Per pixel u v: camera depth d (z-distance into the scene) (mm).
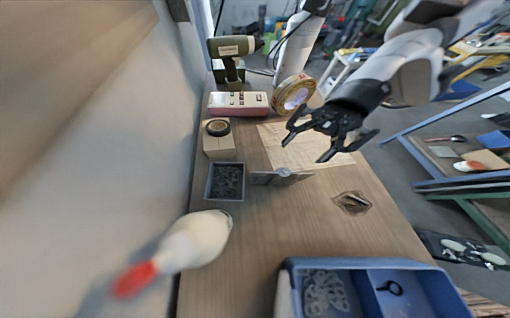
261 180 249
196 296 201
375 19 2966
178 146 290
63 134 99
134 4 164
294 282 174
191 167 358
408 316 185
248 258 225
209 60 1400
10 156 66
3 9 67
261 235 243
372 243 236
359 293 193
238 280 210
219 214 183
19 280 75
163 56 257
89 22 109
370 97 180
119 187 141
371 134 196
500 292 777
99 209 119
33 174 83
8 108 66
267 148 348
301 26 326
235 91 448
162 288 197
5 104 66
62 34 90
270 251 230
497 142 1040
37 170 85
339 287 192
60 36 89
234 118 413
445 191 1102
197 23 1114
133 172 161
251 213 263
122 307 133
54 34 86
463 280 806
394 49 178
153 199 193
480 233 938
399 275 209
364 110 191
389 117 1589
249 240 239
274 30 2170
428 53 132
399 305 191
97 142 123
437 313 184
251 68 2264
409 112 1635
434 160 1025
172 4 291
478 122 1536
